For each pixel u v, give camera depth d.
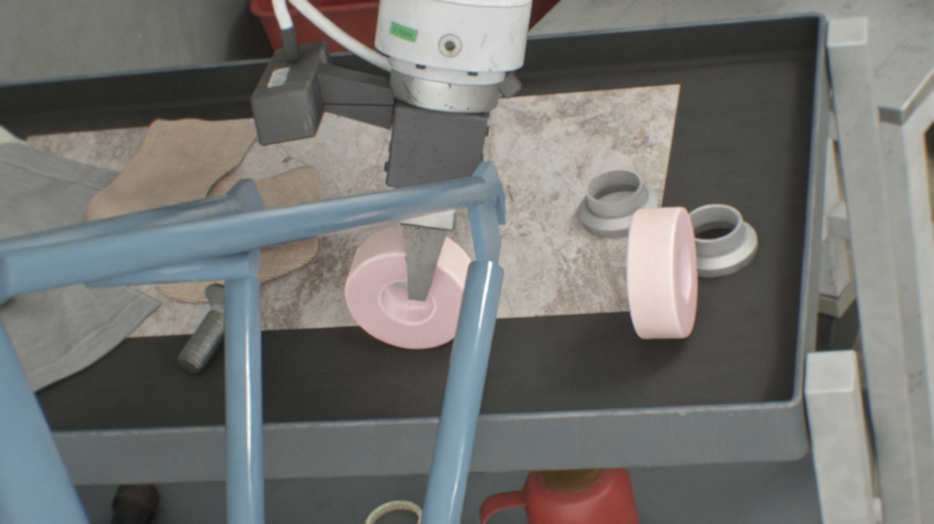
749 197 1.261
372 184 1.349
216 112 1.454
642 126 1.339
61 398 1.245
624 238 1.254
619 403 1.145
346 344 1.231
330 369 1.216
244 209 1.139
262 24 2.834
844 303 2.384
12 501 0.724
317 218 0.902
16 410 0.707
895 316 1.440
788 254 1.213
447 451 1.057
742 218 1.247
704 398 1.134
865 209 1.389
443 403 1.072
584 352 1.183
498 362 1.191
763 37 1.364
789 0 1.783
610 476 1.425
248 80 1.450
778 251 1.217
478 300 1.088
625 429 1.103
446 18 1.108
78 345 1.272
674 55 1.383
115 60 2.367
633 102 1.361
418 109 1.133
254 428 1.094
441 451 1.058
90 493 1.657
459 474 1.054
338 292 1.269
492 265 1.096
